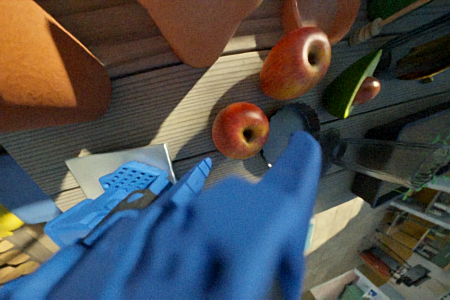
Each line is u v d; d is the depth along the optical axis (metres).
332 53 0.148
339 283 3.294
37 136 0.122
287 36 0.090
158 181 0.106
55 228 0.080
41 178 0.138
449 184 1.479
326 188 0.240
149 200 0.076
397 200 2.046
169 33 0.074
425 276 1.702
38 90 0.059
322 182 0.231
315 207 0.256
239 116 0.095
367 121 0.199
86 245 0.054
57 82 0.066
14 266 0.943
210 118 0.151
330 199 0.257
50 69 0.061
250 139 0.100
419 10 0.146
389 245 2.463
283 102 0.160
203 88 0.138
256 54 0.134
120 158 0.135
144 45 0.113
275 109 0.162
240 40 0.126
